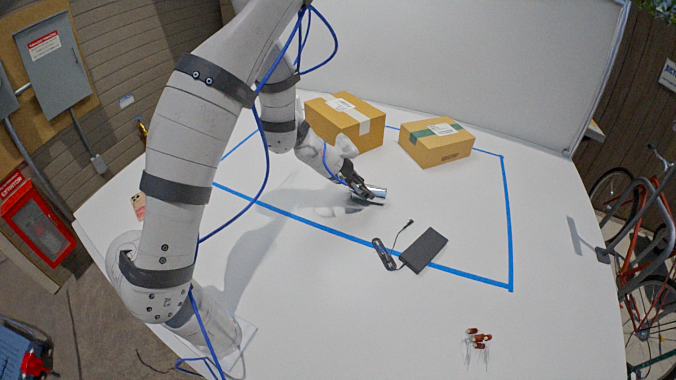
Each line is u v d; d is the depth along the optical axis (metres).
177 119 0.207
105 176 1.417
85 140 1.171
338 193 0.780
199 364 0.394
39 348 0.644
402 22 0.981
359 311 0.504
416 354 0.425
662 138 0.980
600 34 0.587
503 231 0.652
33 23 0.558
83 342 0.860
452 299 0.513
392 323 0.481
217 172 0.857
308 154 0.548
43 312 0.888
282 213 0.717
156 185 0.204
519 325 0.440
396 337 0.457
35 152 0.857
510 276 0.540
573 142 0.906
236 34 0.216
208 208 0.726
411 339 0.451
